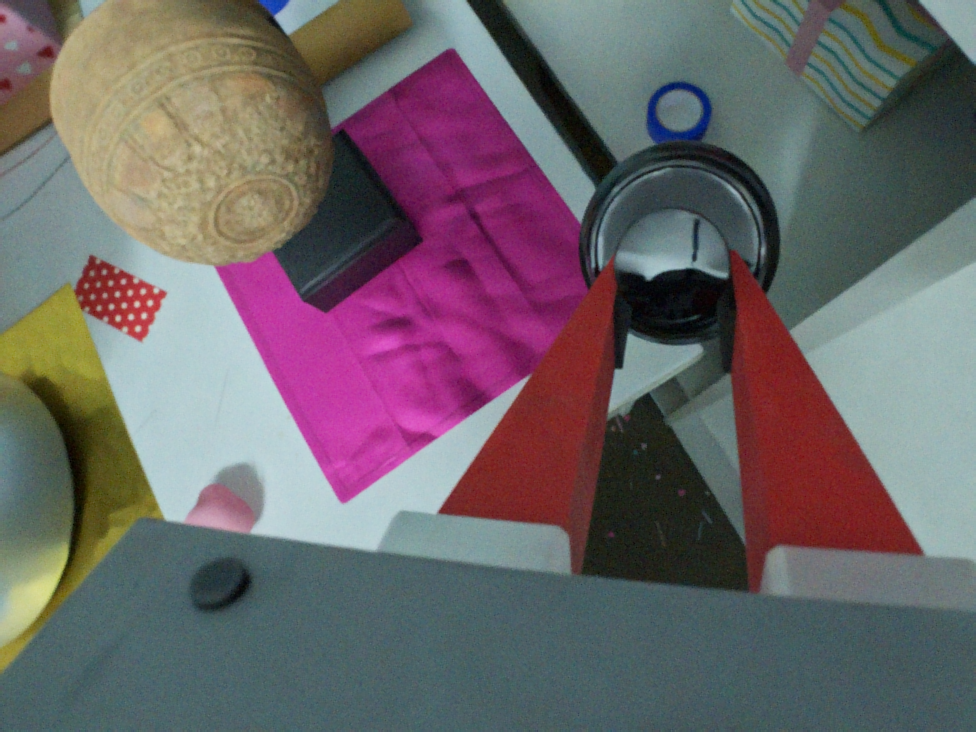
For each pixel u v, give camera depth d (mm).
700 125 480
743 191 166
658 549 1209
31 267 458
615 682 52
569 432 105
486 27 910
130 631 61
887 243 464
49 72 482
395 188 419
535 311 392
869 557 73
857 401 450
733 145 493
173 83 222
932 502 431
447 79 427
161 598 64
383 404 397
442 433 388
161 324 432
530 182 406
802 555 75
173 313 432
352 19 407
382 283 409
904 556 73
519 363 389
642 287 143
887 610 55
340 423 399
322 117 268
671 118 505
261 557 68
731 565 1185
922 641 52
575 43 528
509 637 57
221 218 251
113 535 412
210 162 231
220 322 425
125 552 70
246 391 414
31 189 470
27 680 56
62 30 488
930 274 214
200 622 61
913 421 442
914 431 440
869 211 470
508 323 393
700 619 56
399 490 388
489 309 396
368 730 51
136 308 437
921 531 429
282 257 379
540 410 111
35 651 59
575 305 389
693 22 515
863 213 470
